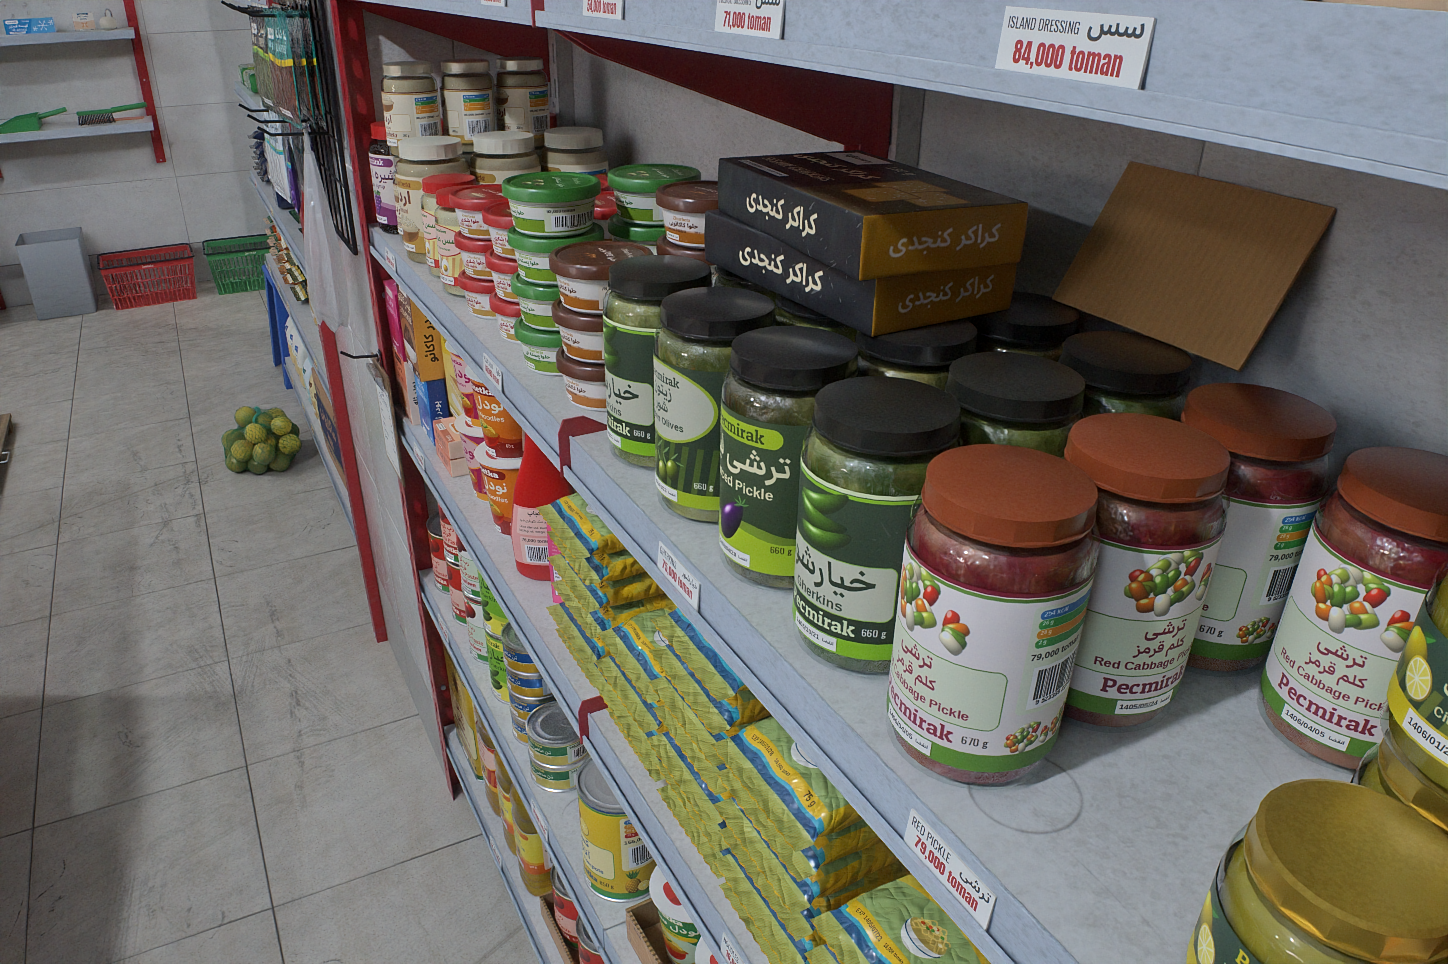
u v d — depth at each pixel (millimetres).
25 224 4611
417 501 1714
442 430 1400
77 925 1679
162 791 1969
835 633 542
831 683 550
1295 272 556
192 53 4662
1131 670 491
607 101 1404
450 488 1365
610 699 916
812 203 607
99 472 3194
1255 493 504
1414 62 217
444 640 1628
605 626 957
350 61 1378
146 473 3194
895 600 525
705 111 1163
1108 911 416
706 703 731
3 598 2549
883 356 609
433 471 1419
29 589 2590
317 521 2942
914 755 489
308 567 2720
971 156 798
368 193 1465
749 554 618
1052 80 301
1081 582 430
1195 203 617
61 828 1871
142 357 4126
